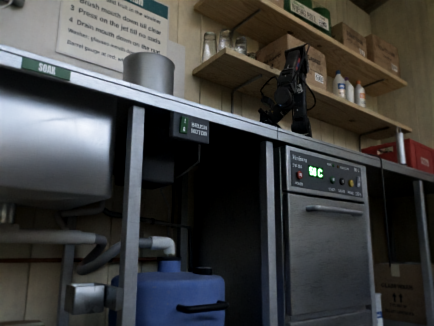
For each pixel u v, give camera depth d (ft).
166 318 3.214
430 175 6.205
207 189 5.149
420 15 8.889
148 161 3.647
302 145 4.178
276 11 6.062
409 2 9.155
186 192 5.233
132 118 2.969
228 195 4.747
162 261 3.791
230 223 4.645
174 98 3.177
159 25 5.587
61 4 4.688
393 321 6.679
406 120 8.858
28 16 4.433
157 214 5.118
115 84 2.851
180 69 5.737
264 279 3.678
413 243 8.384
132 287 2.750
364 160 4.961
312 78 6.405
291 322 3.737
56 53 4.575
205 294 3.403
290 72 4.782
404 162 6.345
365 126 8.158
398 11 9.364
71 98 2.819
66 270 4.089
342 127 8.241
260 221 4.209
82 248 4.425
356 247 4.563
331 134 8.050
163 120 3.667
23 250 4.034
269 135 3.859
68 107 2.795
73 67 2.665
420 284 6.509
